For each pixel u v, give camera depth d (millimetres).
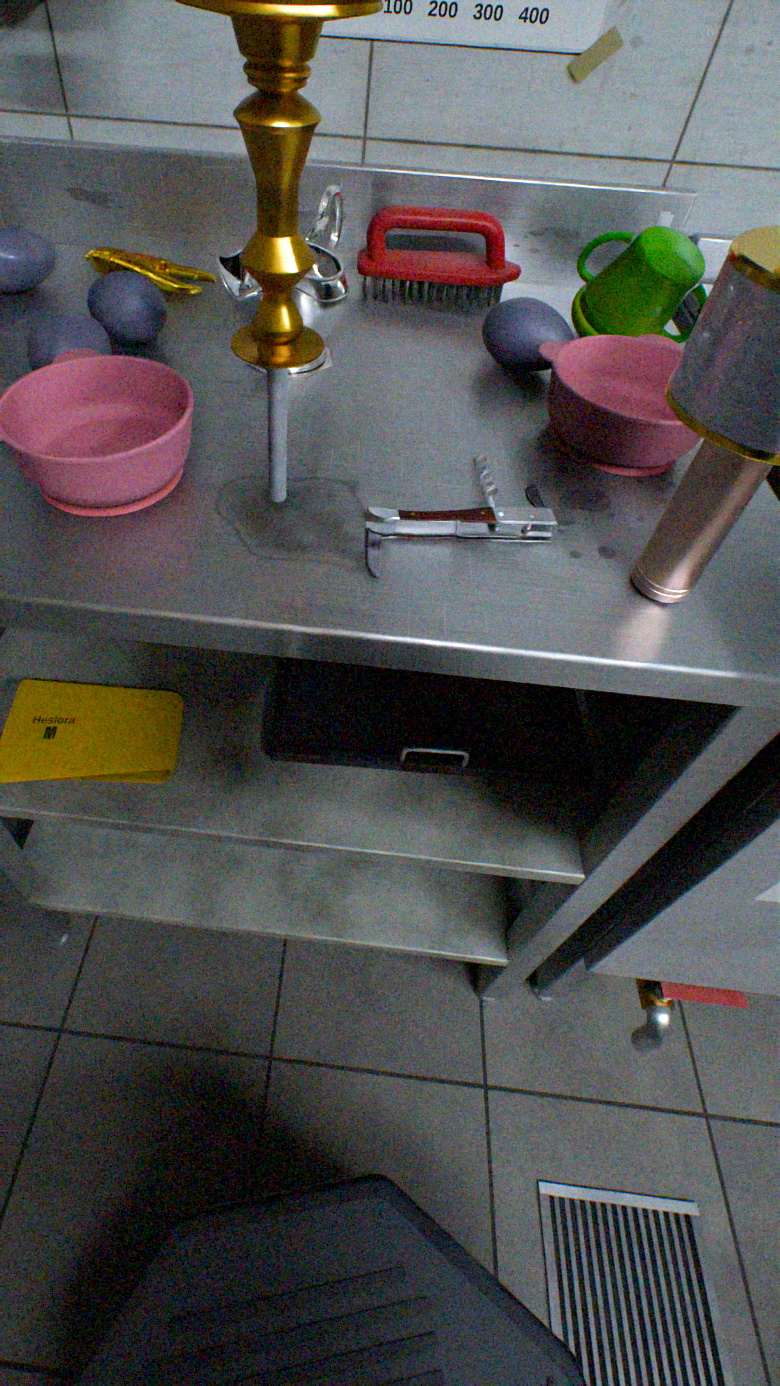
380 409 534
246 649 390
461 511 421
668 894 604
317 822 657
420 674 780
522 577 408
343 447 495
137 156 675
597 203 664
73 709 703
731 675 364
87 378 469
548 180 657
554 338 544
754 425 285
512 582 405
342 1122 893
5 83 661
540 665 373
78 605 378
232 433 502
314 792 679
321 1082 922
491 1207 841
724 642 379
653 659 368
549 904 718
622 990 1017
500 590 400
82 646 794
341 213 581
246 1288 616
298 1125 889
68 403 472
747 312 270
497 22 588
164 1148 867
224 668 781
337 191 556
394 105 642
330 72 628
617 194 657
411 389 558
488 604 391
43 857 907
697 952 682
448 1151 877
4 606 384
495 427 523
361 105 644
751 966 696
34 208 722
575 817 672
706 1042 974
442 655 375
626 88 614
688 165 652
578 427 471
